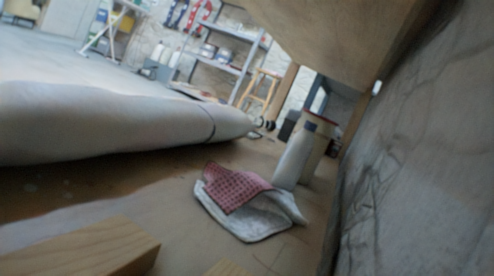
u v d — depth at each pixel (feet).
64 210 0.955
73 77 6.433
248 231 1.457
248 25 11.788
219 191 1.606
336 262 1.758
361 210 1.925
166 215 1.308
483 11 0.784
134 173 1.568
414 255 0.709
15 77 4.311
